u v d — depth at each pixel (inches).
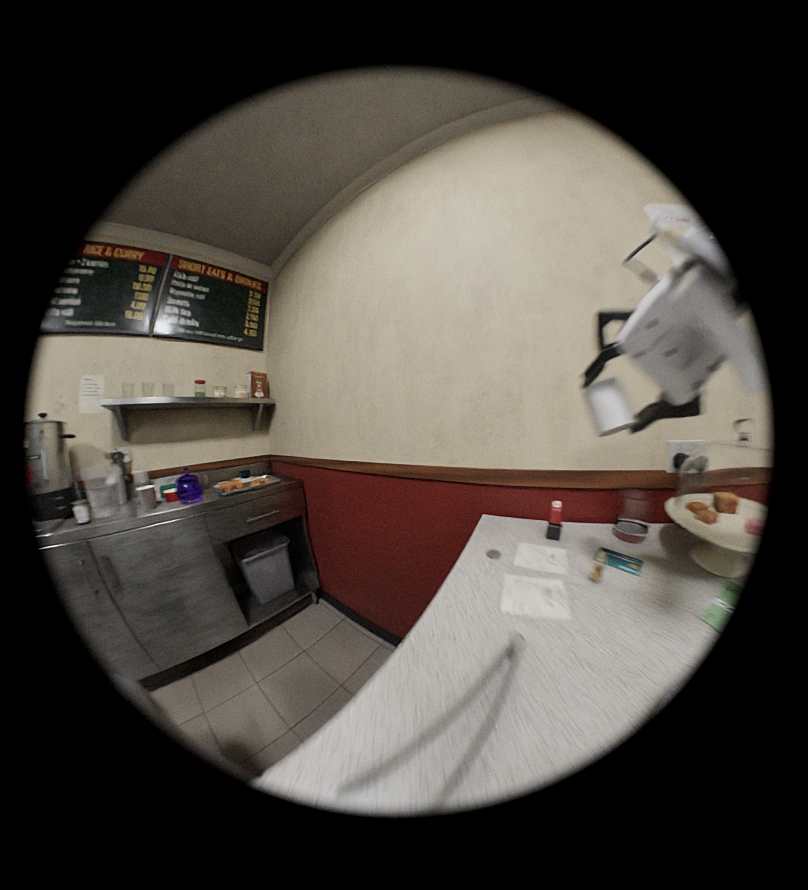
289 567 41.01
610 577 7.72
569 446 15.72
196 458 36.06
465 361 20.63
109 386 18.70
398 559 28.68
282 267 44.64
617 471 12.98
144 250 16.62
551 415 16.45
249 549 40.40
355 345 29.51
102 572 9.20
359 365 29.36
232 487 30.96
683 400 3.69
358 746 2.54
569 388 15.23
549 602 7.78
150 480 26.53
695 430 8.11
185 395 33.59
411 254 22.42
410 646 6.87
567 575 9.30
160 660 11.10
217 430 40.45
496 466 19.90
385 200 23.38
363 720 3.51
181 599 18.48
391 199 22.73
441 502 23.86
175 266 24.48
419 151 17.54
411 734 3.01
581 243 11.46
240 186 17.96
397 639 30.89
